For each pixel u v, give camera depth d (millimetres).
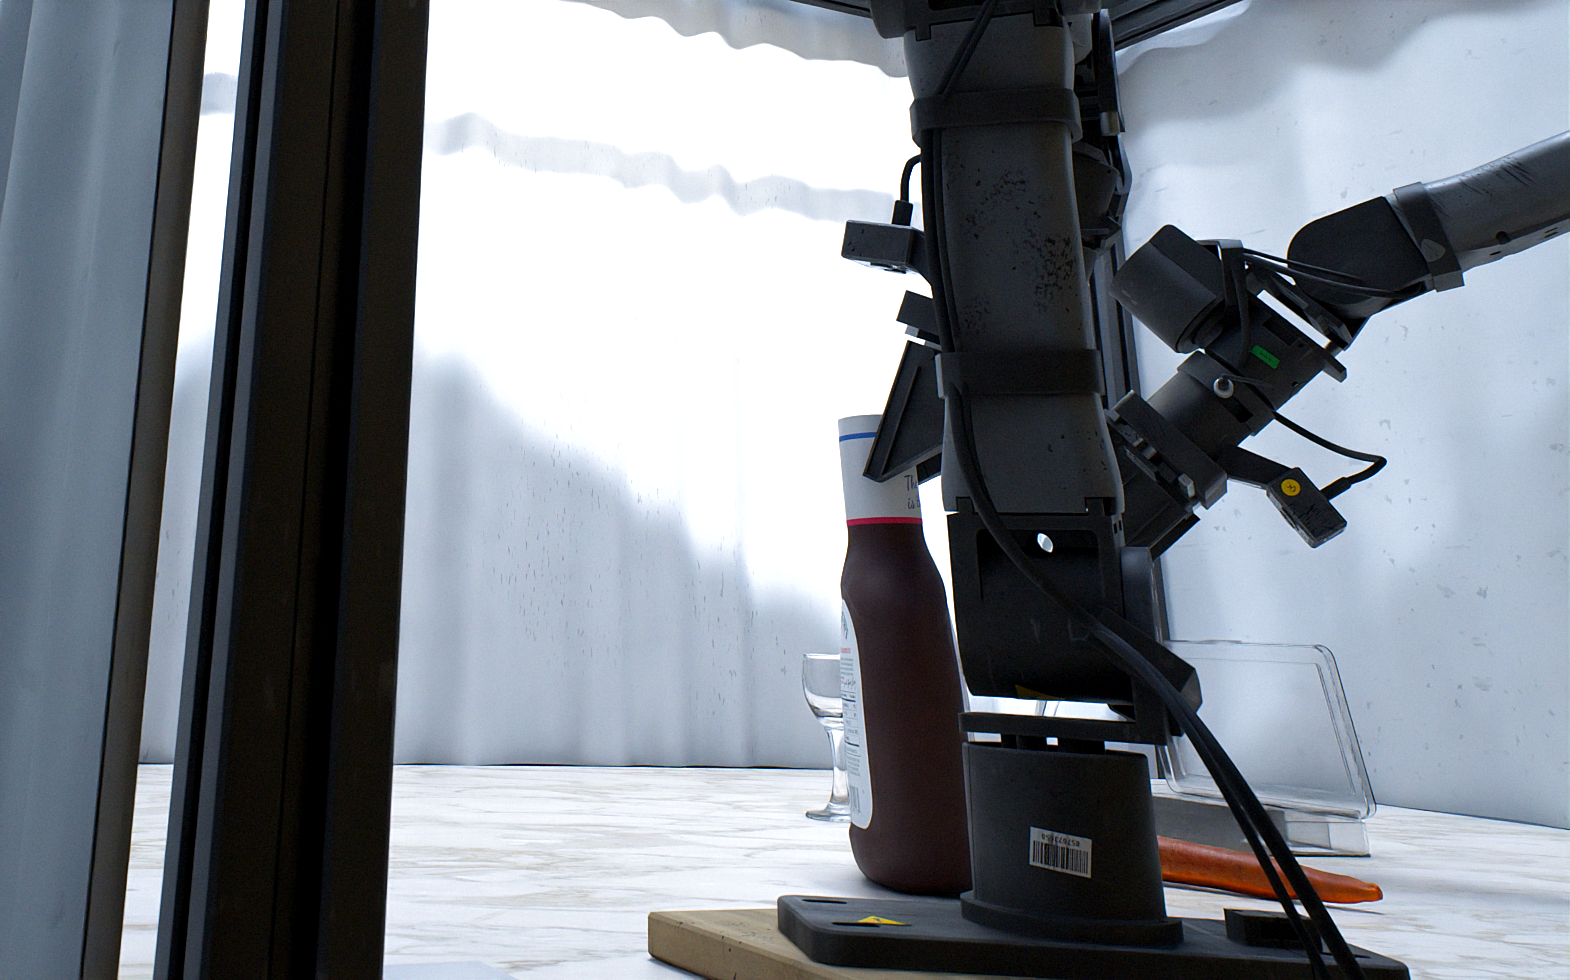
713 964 544
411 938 598
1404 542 1564
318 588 357
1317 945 519
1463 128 1570
